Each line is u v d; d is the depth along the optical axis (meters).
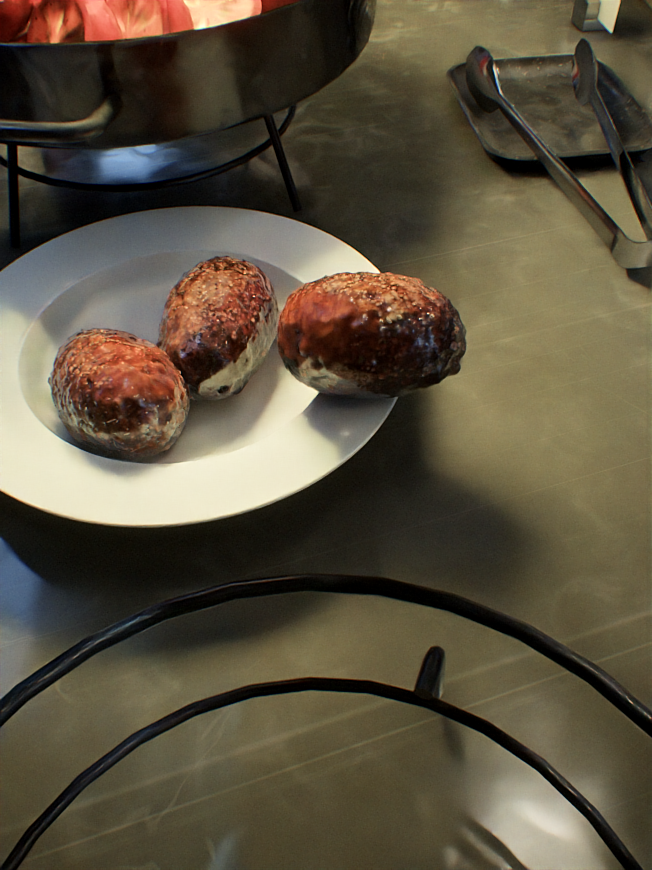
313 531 0.383
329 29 0.440
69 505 0.348
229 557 0.374
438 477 0.404
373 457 0.412
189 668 0.339
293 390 0.432
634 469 0.407
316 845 0.294
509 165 0.579
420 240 0.531
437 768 0.312
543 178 0.579
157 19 0.412
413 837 0.296
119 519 0.343
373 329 0.351
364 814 0.301
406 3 0.777
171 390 0.370
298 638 0.347
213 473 0.363
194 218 0.487
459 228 0.540
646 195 0.513
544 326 0.476
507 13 0.761
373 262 0.516
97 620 0.353
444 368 0.363
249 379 0.419
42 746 0.318
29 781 0.309
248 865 0.290
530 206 0.556
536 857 0.291
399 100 0.653
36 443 0.375
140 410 0.361
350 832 0.297
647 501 0.394
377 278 0.361
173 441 0.387
